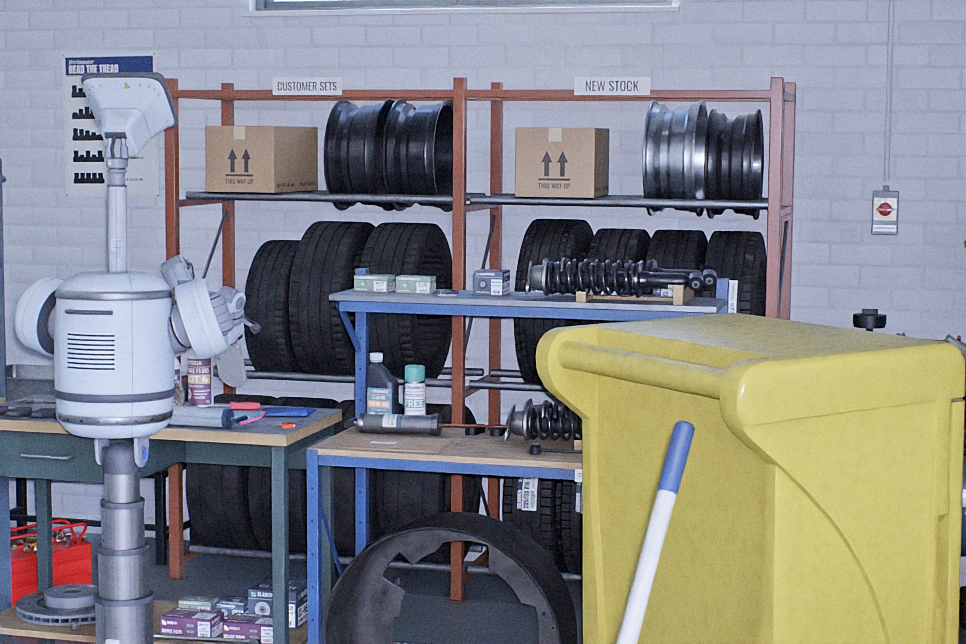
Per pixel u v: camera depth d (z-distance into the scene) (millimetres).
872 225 6687
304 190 7035
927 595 4094
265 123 7353
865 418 3936
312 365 6804
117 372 4558
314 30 7256
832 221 6794
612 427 4391
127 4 7460
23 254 7707
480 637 6192
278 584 5216
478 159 7133
